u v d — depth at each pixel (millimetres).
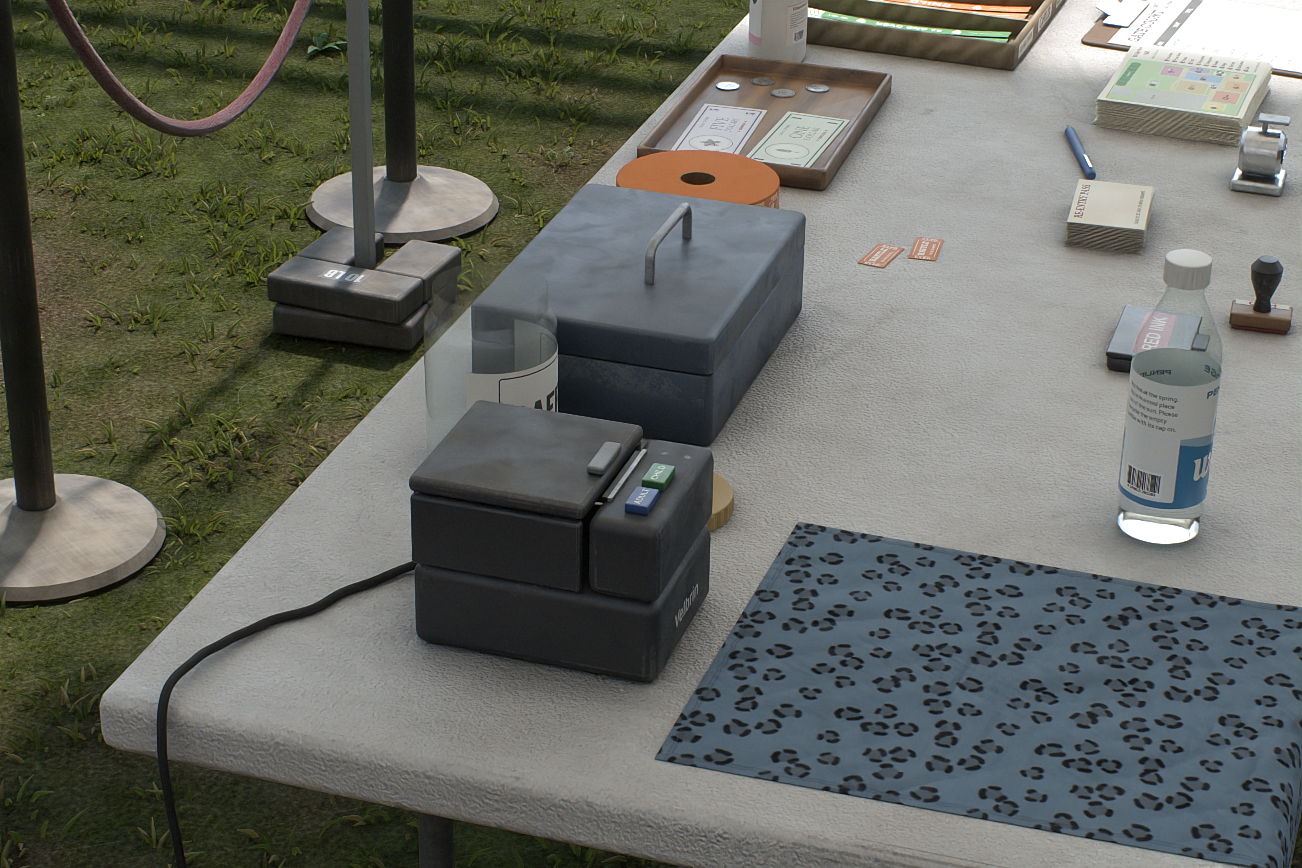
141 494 3520
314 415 3784
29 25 5246
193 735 1752
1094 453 2102
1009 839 1640
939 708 1769
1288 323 2299
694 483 1801
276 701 1763
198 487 3587
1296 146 2718
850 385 2202
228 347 3978
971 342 2282
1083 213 2480
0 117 3158
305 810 2930
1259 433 2139
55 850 2854
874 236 2485
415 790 1714
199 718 1750
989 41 2900
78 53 3342
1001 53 2900
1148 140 2724
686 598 1822
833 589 1905
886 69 2902
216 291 4132
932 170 2637
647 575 1747
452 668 1803
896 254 2446
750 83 2835
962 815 1662
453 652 1821
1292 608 1889
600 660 1787
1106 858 1624
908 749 1725
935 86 2856
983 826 1652
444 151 4710
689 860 1671
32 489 3381
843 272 2409
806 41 2971
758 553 1951
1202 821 1659
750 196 2430
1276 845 1645
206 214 4380
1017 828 1651
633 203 2300
